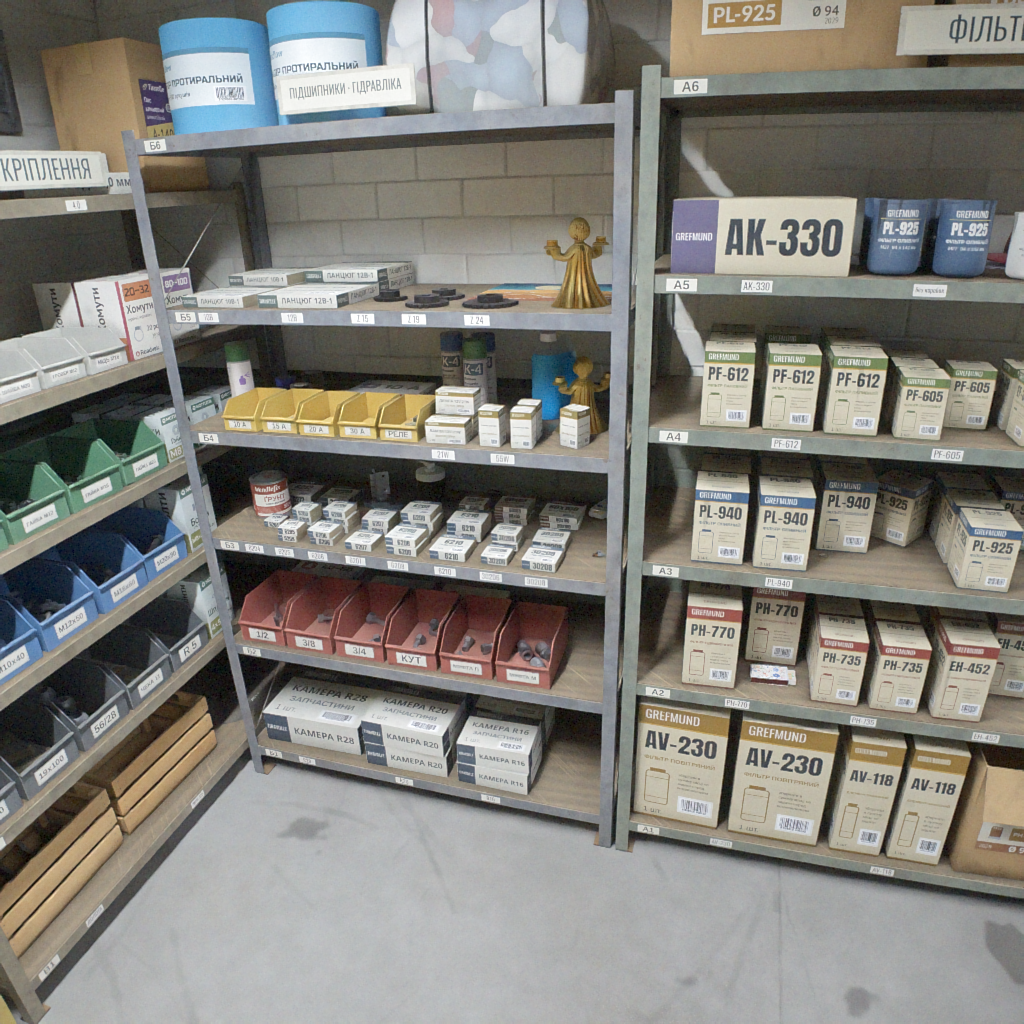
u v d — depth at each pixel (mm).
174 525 2099
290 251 2234
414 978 1789
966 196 1689
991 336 1789
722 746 1923
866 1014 1658
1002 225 1691
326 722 2344
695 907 1949
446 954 1848
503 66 1483
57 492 1672
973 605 1565
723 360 1540
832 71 1265
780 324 1924
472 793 2214
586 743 2383
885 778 1823
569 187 1938
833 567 1692
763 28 1289
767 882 2010
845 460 1807
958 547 1602
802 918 1902
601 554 1922
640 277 1495
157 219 2321
